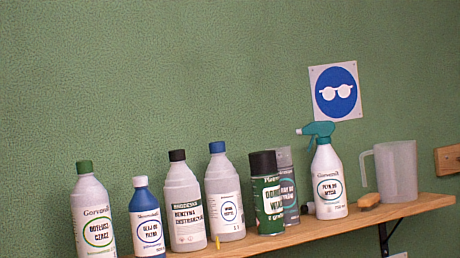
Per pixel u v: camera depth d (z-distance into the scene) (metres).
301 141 2.330
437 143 2.549
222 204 2.089
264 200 2.097
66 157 2.032
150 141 2.130
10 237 1.970
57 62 2.021
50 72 2.013
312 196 2.347
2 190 1.961
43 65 2.006
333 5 2.378
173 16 2.158
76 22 2.042
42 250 2.005
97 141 2.067
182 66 2.169
